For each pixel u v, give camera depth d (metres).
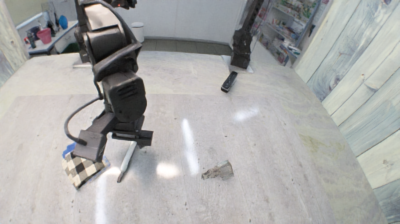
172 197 0.348
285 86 0.810
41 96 0.451
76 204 0.274
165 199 0.341
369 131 0.484
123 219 0.286
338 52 0.640
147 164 0.393
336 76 0.673
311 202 0.377
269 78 0.826
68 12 1.870
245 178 0.414
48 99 0.451
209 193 0.371
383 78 0.409
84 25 0.478
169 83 0.632
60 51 1.883
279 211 0.354
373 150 0.454
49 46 0.974
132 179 0.356
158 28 2.682
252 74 0.812
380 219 0.321
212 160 0.438
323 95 0.774
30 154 0.306
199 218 0.323
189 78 0.678
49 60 0.608
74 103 0.469
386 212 0.328
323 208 0.363
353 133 0.572
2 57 0.405
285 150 0.505
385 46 0.378
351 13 0.507
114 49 0.209
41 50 0.931
